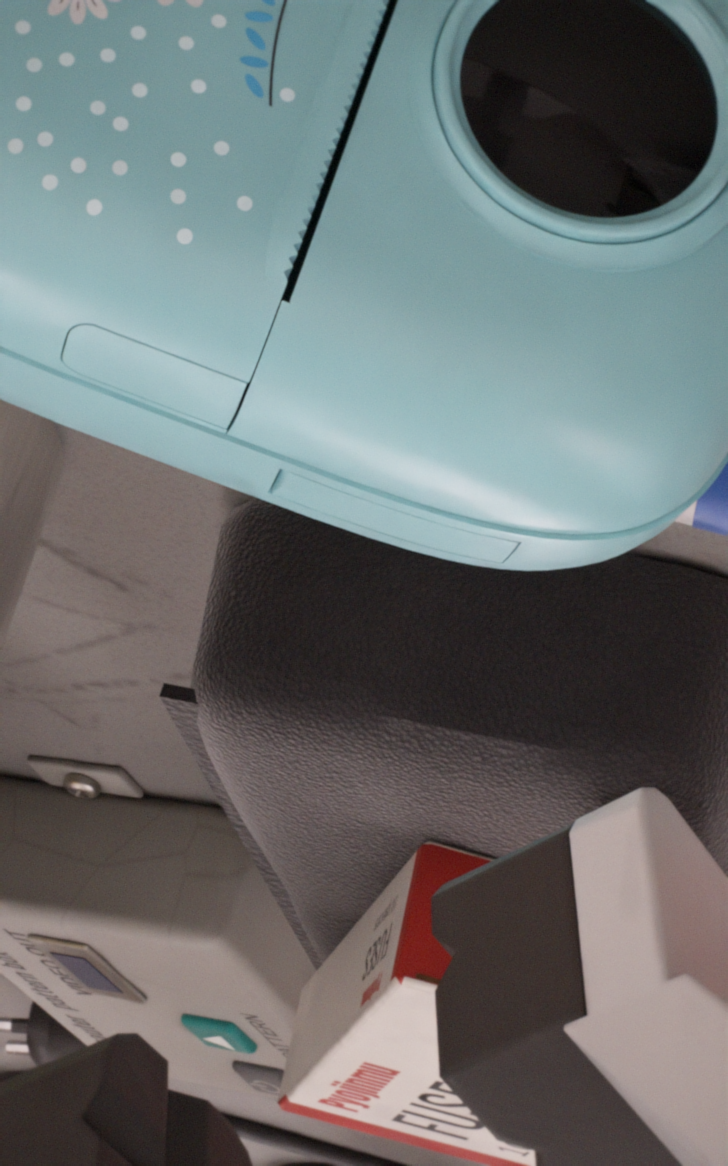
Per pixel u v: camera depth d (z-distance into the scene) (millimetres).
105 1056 167
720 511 361
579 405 245
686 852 159
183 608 487
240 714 420
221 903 560
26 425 423
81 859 578
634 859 152
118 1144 167
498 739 404
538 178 247
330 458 251
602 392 246
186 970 576
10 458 420
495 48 251
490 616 412
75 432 437
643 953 147
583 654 406
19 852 584
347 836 448
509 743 404
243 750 429
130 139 242
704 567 414
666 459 250
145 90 243
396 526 260
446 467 248
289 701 414
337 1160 814
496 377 244
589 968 148
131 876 571
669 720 401
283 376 244
